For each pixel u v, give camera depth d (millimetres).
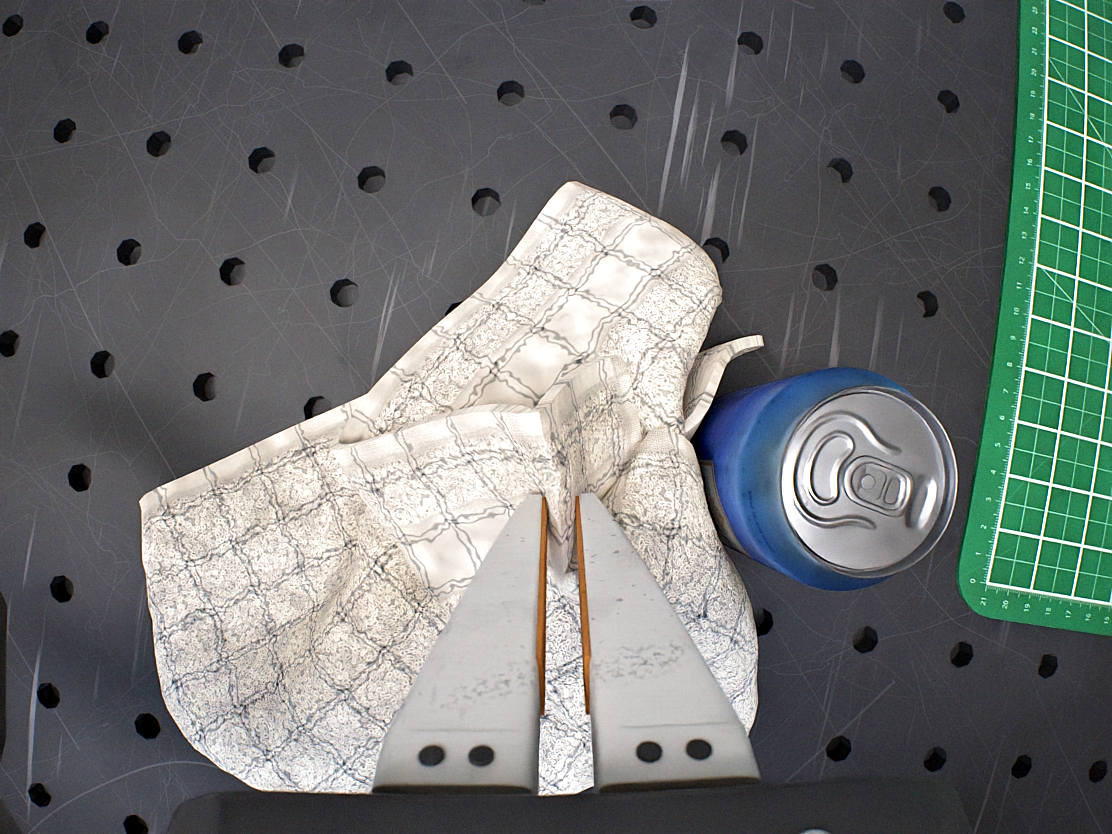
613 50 319
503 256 314
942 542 316
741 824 96
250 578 296
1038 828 312
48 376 305
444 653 145
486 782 113
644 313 261
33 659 300
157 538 289
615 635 149
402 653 270
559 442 198
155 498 292
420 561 252
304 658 274
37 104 309
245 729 272
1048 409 317
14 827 142
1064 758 314
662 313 260
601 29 319
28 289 306
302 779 267
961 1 326
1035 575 314
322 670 266
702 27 321
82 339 306
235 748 270
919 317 319
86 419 305
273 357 309
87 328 307
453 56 316
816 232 319
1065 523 315
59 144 309
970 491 316
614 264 277
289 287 310
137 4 313
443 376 271
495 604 161
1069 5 326
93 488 304
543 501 210
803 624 312
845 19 323
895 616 314
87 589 303
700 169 318
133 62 312
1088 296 320
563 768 281
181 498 295
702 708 127
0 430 304
